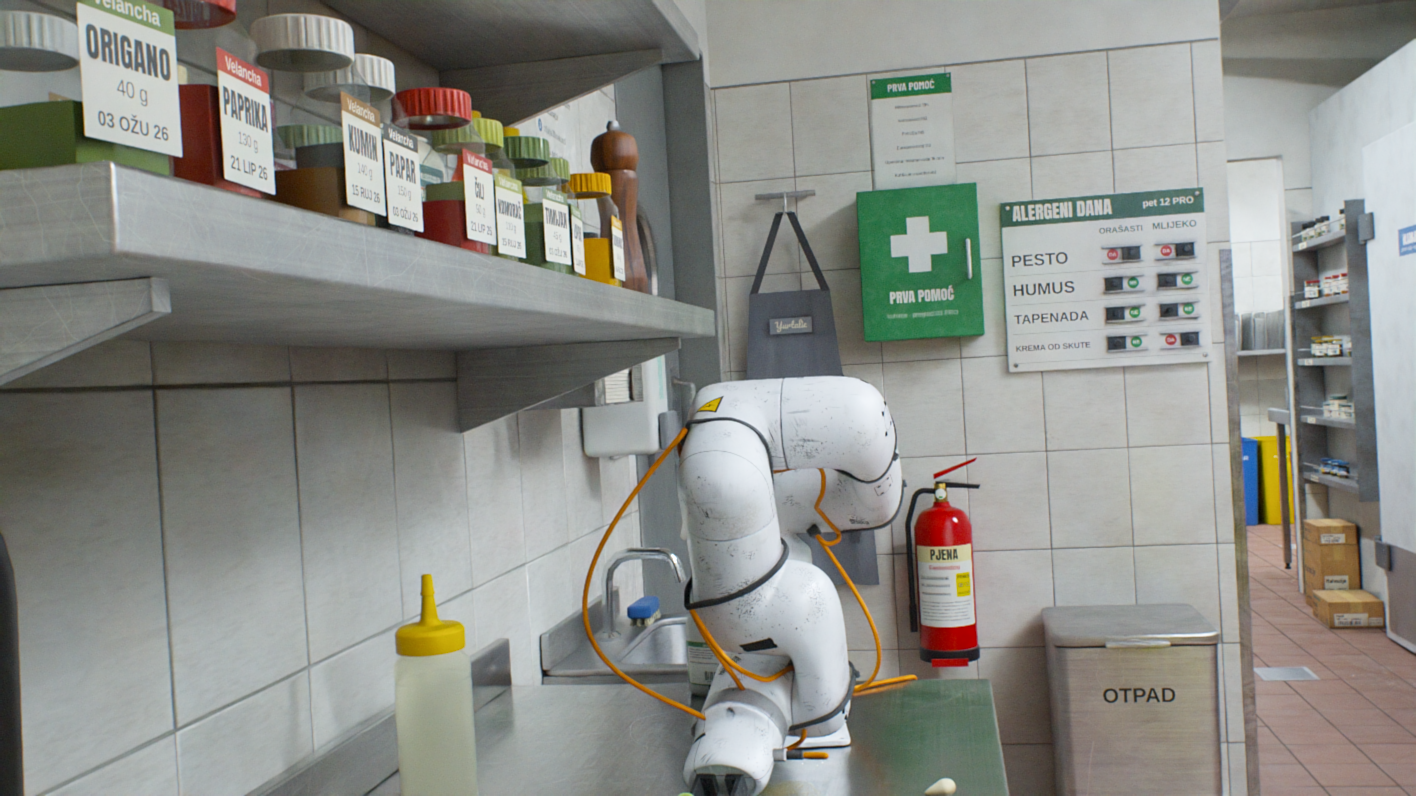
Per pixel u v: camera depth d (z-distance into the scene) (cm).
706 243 334.5
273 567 109.1
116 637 88.2
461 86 150.9
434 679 139.3
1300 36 638.0
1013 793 335.3
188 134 56.8
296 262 53.6
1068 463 331.0
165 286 49.5
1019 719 334.6
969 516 335.9
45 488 82.0
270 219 51.7
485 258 76.3
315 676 115.2
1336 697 454.1
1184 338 323.4
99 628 86.5
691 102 334.3
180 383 97.2
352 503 124.2
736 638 109.1
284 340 103.2
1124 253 325.5
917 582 326.6
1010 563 334.1
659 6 131.5
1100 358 327.5
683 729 135.7
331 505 119.9
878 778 115.7
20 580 79.3
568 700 151.2
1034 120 330.5
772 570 106.9
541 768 124.7
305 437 115.8
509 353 150.7
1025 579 333.6
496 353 150.9
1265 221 940.1
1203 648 289.6
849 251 339.6
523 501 174.4
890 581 339.7
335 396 121.9
